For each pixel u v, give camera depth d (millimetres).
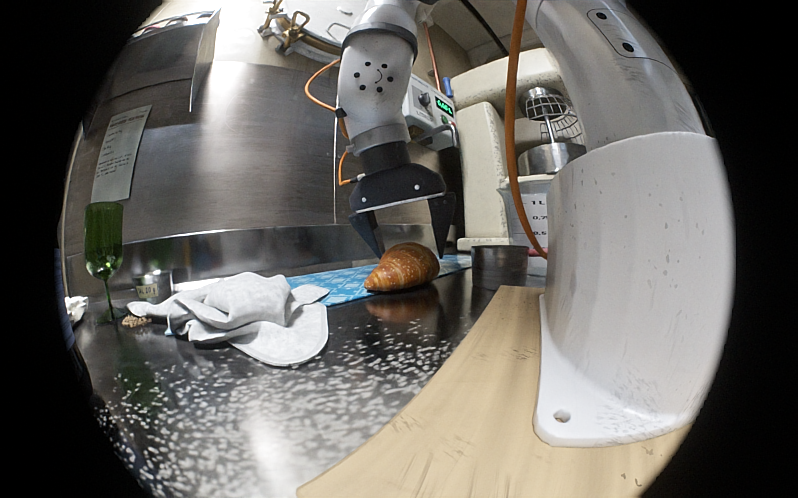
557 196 63
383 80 142
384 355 110
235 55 211
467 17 635
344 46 130
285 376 83
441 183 228
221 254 277
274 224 364
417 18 606
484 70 531
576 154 385
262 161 330
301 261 388
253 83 271
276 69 296
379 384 84
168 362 59
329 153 430
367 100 152
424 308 185
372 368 97
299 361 94
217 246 271
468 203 720
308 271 390
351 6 307
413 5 137
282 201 371
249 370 82
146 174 150
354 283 285
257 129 309
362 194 260
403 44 129
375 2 124
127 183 113
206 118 222
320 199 429
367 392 78
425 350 113
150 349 59
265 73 282
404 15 112
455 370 67
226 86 229
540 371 50
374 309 188
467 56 996
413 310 182
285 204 376
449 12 619
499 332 91
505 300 136
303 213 405
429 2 123
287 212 380
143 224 163
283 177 366
